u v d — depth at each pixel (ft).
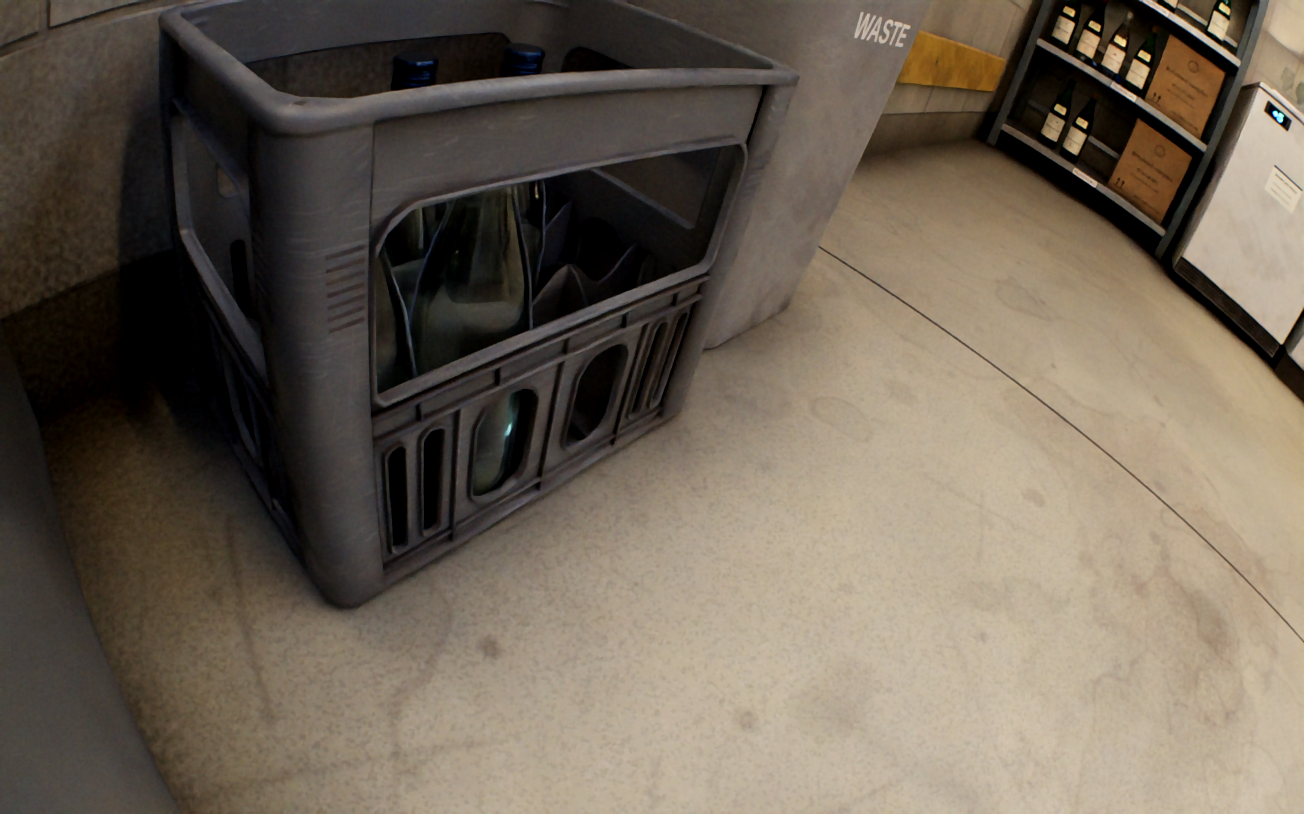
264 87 0.777
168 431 1.678
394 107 0.815
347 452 1.149
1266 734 1.621
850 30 1.805
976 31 5.709
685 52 1.725
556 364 1.560
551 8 1.942
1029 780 1.469
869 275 3.521
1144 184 6.701
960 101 6.562
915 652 1.760
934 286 3.669
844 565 1.958
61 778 0.456
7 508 0.789
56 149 1.175
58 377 1.513
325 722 1.249
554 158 1.149
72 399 1.592
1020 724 1.615
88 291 1.482
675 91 1.276
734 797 1.350
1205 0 5.536
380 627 1.466
